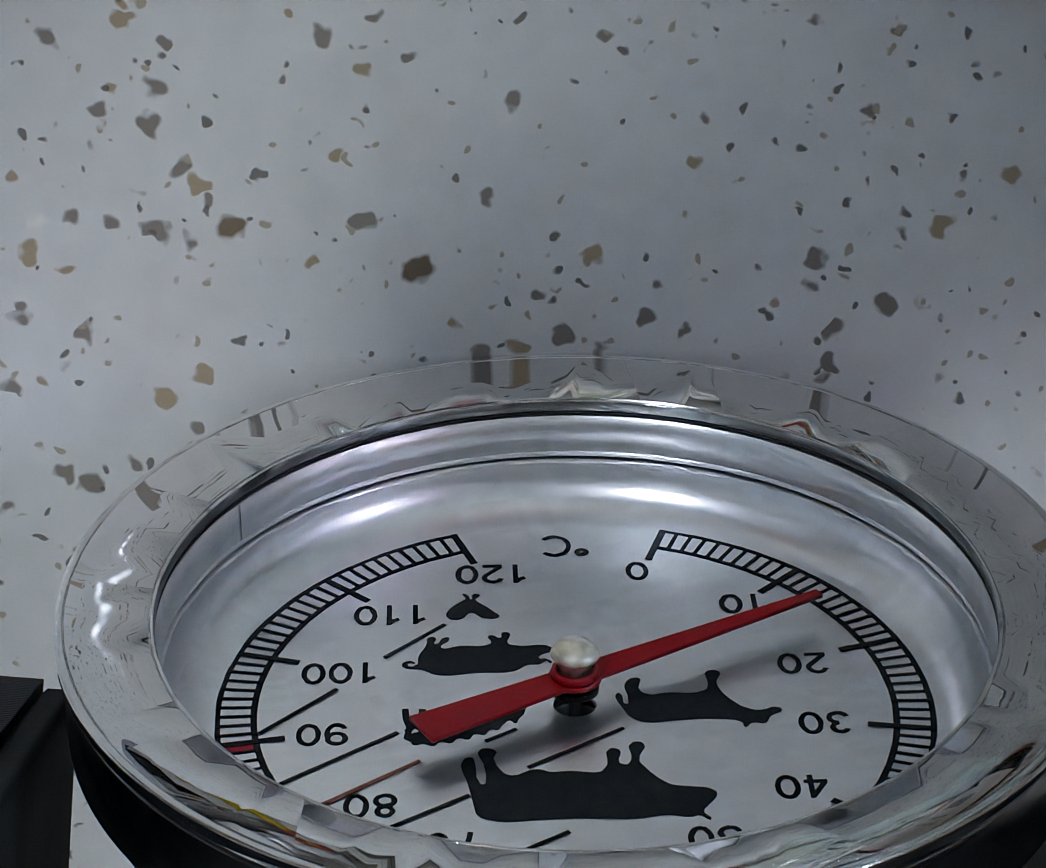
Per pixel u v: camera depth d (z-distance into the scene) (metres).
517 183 0.167
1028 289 0.171
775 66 0.166
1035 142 0.168
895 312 0.171
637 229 0.168
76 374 0.170
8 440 0.171
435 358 0.170
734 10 0.165
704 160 0.167
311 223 0.168
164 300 0.169
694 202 0.168
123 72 0.164
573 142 0.167
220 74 0.165
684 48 0.165
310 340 0.170
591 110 0.166
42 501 0.172
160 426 0.171
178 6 0.163
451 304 0.169
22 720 0.146
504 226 0.168
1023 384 0.172
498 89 0.165
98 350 0.169
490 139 0.166
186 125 0.165
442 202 0.167
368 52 0.164
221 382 0.170
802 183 0.168
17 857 0.136
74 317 0.169
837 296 0.170
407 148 0.166
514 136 0.166
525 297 0.169
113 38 0.164
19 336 0.169
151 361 0.170
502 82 0.165
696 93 0.166
